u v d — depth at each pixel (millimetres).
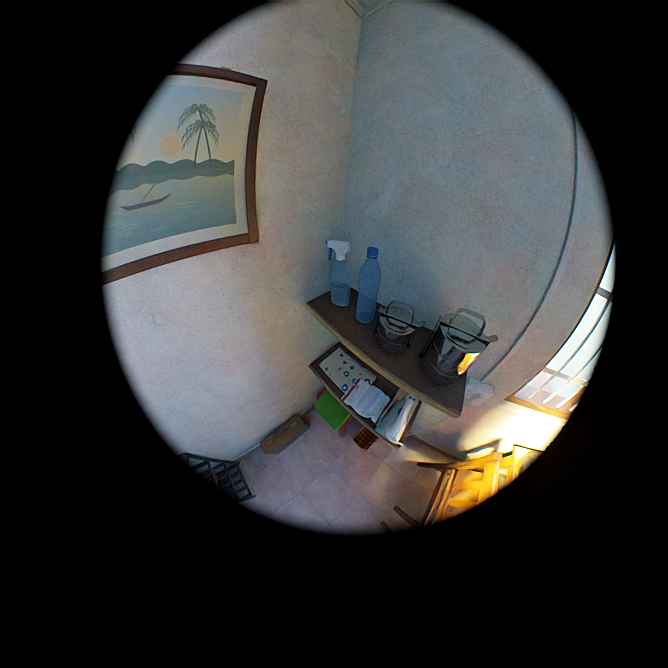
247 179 242
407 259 430
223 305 273
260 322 383
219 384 248
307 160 368
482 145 196
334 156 440
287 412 578
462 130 214
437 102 221
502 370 231
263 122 220
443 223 328
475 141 204
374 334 399
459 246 310
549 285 138
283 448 432
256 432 374
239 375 320
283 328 468
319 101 301
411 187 363
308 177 394
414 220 385
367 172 450
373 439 559
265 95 183
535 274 169
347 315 473
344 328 415
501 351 241
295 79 208
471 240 284
